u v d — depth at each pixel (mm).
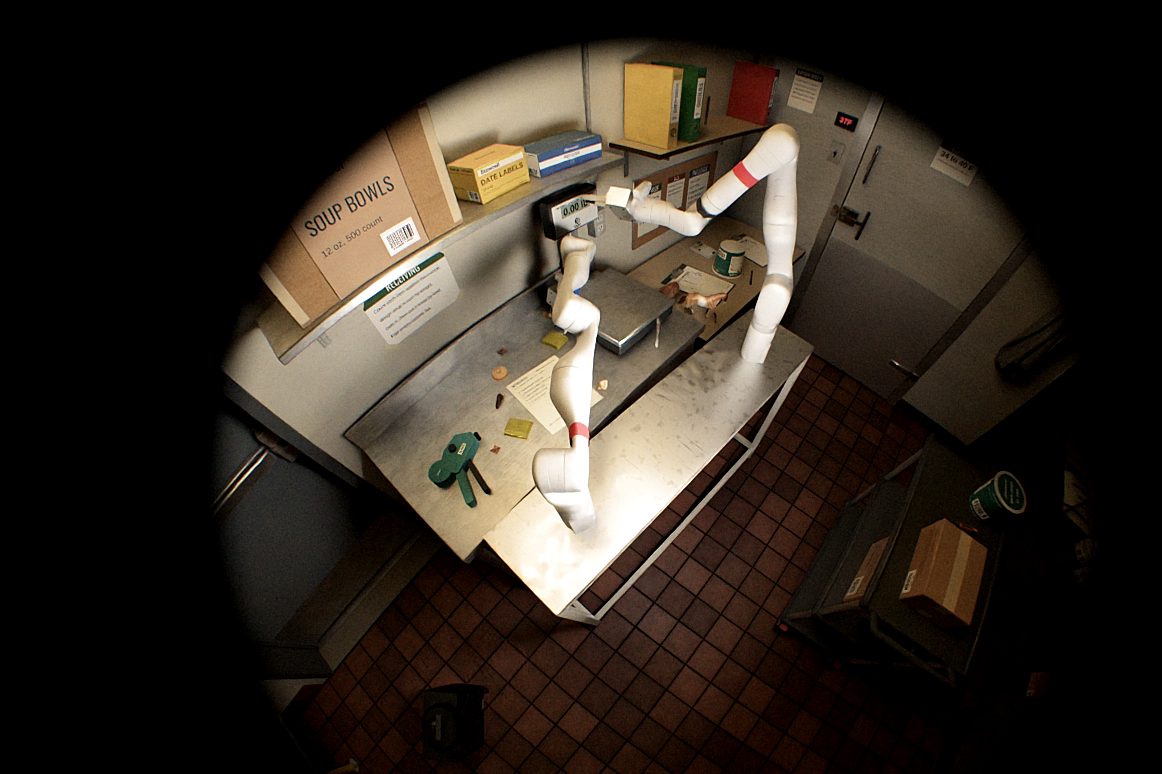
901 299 1826
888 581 1007
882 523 1456
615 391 1200
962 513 1121
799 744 1511
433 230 650
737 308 1643
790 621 1591
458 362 1199
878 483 1531
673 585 1821
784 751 1497
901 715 1567
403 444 1073
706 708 1577
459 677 1555
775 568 1886
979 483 1181
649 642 1697
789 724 1555
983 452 2329
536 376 1210
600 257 1503
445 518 981
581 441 699
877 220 1574
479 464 1059
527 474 1055
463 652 1606
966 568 910
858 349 2285
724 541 1934
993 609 1820
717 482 2080
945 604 863
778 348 1286
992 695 1365
